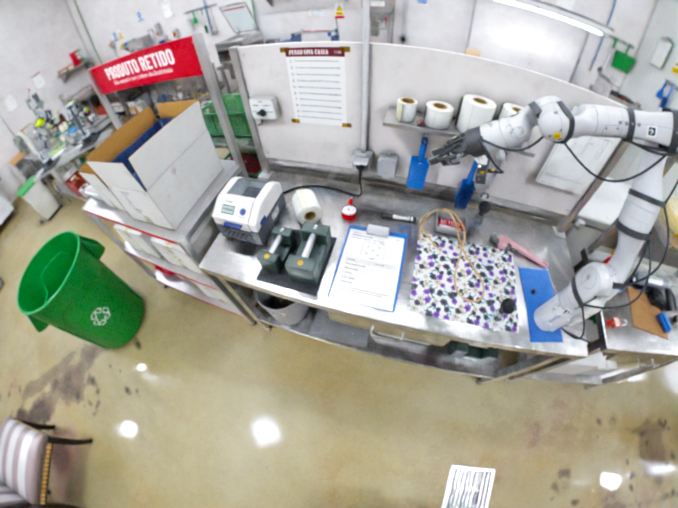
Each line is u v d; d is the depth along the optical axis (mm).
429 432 1175
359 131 928
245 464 1106
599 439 899
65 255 1331
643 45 1276
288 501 978
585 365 938
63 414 1141
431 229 985
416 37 2478
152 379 1397
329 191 1147
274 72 822
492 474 961
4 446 571
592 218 982
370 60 705
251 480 1048
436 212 1025
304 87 843
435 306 791
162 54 777
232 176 1117
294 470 1091
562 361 852
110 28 3043
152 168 752
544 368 964
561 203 834
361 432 1213
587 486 740
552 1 1559
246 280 892
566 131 387
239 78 859
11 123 2523
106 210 1049
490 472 981
